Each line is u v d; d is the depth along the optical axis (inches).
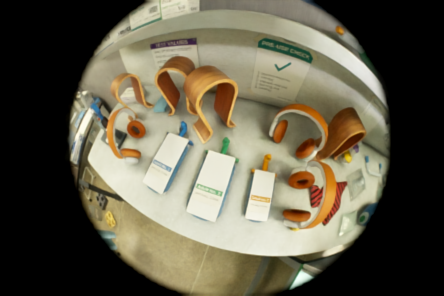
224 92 15.54
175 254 33.00
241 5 9.29
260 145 18.48
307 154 14.90
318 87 15.99
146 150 17.52
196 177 15.22
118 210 38.39
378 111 11.29
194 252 34.64
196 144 18.32
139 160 16.62
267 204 13.45
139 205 13.27
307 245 10.82
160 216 12.96
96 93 36.12
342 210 12.69
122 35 8.53
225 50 15.97
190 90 12.17
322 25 7.64
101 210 34.88
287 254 10.55
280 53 13.98
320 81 14.97
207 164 15.77
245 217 12.76
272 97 21.09
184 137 18.85
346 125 10.91
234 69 18.57
